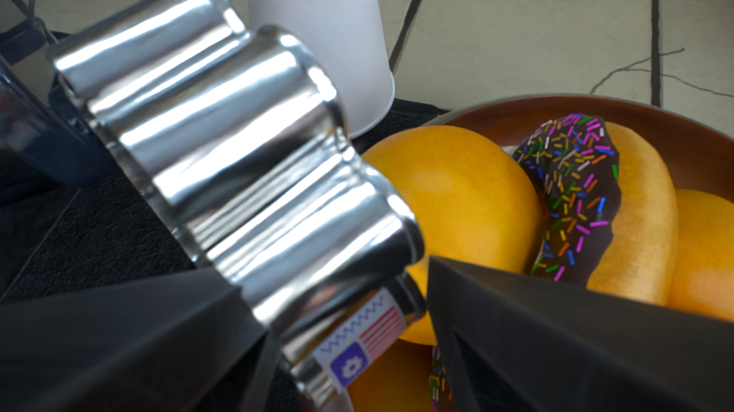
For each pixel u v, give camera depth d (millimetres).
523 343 58
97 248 253
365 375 198
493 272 81
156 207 129
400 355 207
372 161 148
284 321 69
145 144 63
